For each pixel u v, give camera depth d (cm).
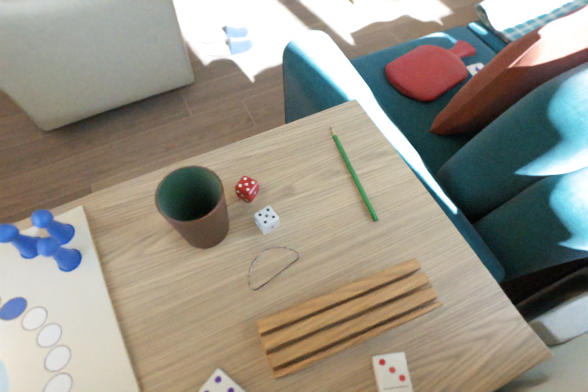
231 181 49.1
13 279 41.0
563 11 125.5
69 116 146.0
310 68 93.9
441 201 76.0
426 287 42.2
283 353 35.7
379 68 113.8
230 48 182.5
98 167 150.5
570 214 55.4
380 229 45.8
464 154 75.5
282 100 170.9
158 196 37.7
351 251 44.3
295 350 35.8
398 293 38.8
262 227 43.4
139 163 151.8
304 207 47.2
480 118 86.5
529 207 61.5
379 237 45.3
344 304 38.1
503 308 41.0
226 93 172.6
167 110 166.7
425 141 99.4
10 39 114.8
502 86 74.3
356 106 56.2
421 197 48.2
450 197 78.8
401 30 198.5
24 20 111.6
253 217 46.4
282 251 44.1
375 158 51.3
